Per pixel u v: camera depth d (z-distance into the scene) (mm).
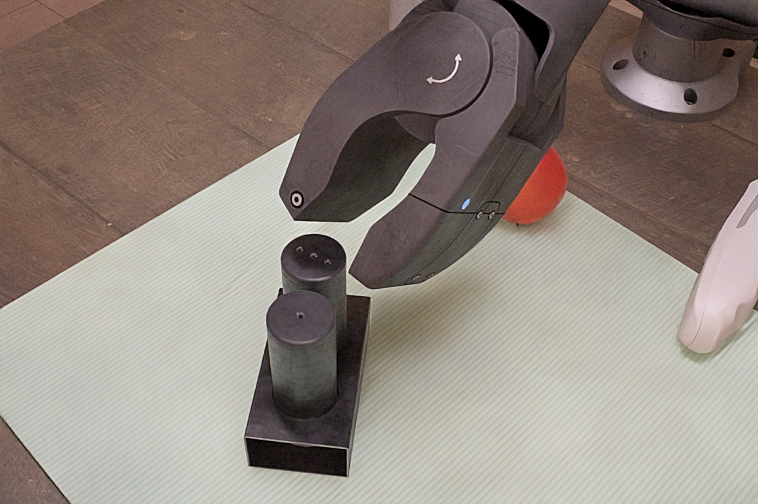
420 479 445
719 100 657
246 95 660
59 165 601
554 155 548
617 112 662
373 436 461
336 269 416
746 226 525
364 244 379
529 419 471
